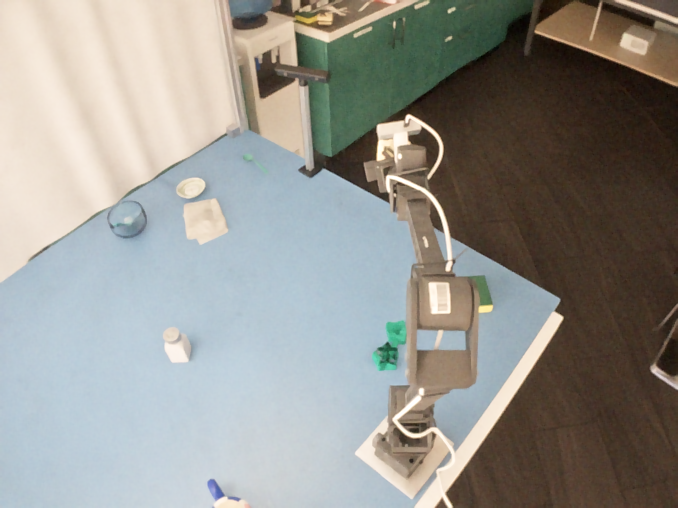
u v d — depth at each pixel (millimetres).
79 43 1227
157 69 1460
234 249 1426
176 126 1632
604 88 3789
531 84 3799
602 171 3034
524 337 1204
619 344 2166
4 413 1072
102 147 1450
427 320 579
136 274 1369
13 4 1027
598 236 2639
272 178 1642
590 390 2017
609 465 1788
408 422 902
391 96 3164
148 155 1605
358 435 1047
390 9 2646
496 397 1101
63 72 1225
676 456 1784
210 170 1681
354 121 2979
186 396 1114
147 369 1162
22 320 1261
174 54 1480
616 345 2163
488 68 3979
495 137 3284
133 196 1601
